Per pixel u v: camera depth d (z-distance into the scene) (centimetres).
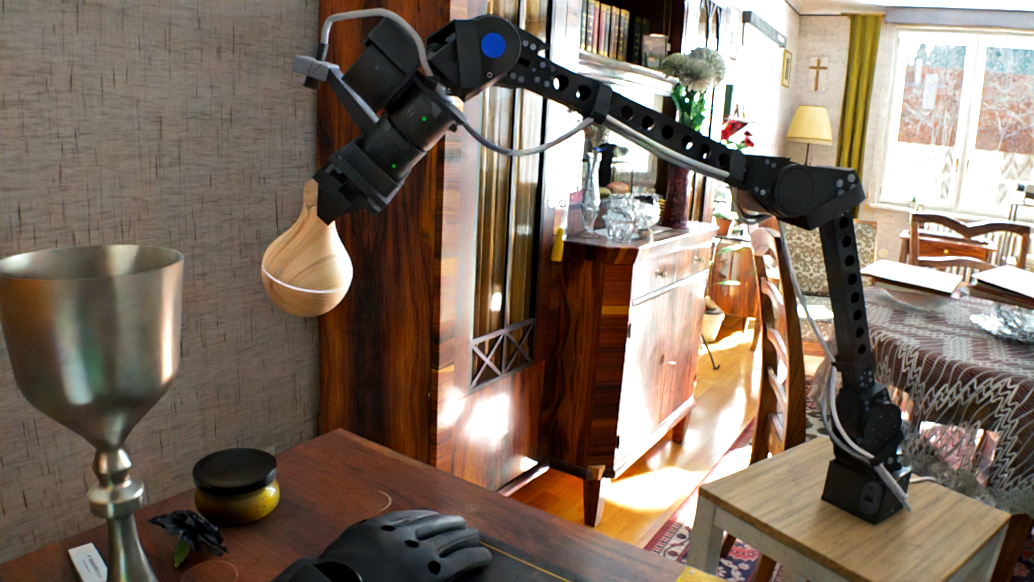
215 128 147.6
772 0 513.0
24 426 121.8
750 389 335.5
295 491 71.5
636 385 208.9
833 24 585.0
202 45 140.8
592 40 219.0
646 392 217.7
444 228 149.1
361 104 65.6
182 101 139.5
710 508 101.4
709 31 269.3
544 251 187.3
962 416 126.0
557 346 202.6
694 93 218.2
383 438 171.3
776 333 158.2
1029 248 523.6
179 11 134.6
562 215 184.3
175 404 150.6
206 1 139.3
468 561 56.3
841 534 89.9
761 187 76.0
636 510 219.1
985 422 127.3
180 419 152.3
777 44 538.0
